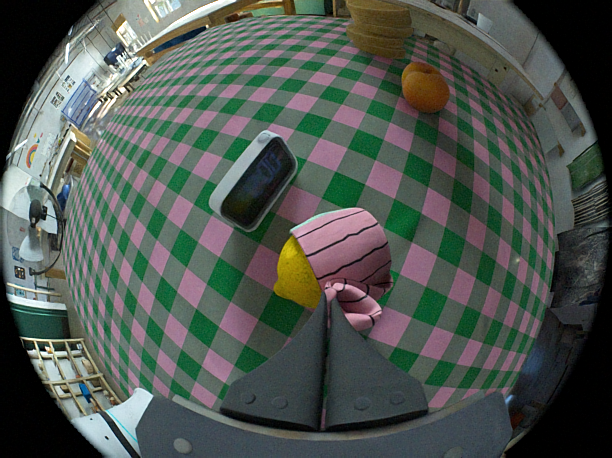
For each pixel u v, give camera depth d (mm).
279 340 186
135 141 301
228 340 190
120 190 270
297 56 296
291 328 189
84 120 3054
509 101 236
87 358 759
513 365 110
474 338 153
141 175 267
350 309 119
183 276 213
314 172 226
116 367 182
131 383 173
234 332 192
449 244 189
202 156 252
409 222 201
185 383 176
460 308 169
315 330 74
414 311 178
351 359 54
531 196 178
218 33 426
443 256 187
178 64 386
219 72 314
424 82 173
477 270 175
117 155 306
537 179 180
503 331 142
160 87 355
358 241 134
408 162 217
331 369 53
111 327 205
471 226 189
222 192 165
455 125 225
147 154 278
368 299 117
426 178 210
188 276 213
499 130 216
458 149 215
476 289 170
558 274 277
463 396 126
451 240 190
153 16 1432
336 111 246
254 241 214
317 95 257
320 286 126
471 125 223
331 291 101
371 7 158
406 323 176
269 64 296
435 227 196
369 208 209
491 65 232
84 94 2223
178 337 195
